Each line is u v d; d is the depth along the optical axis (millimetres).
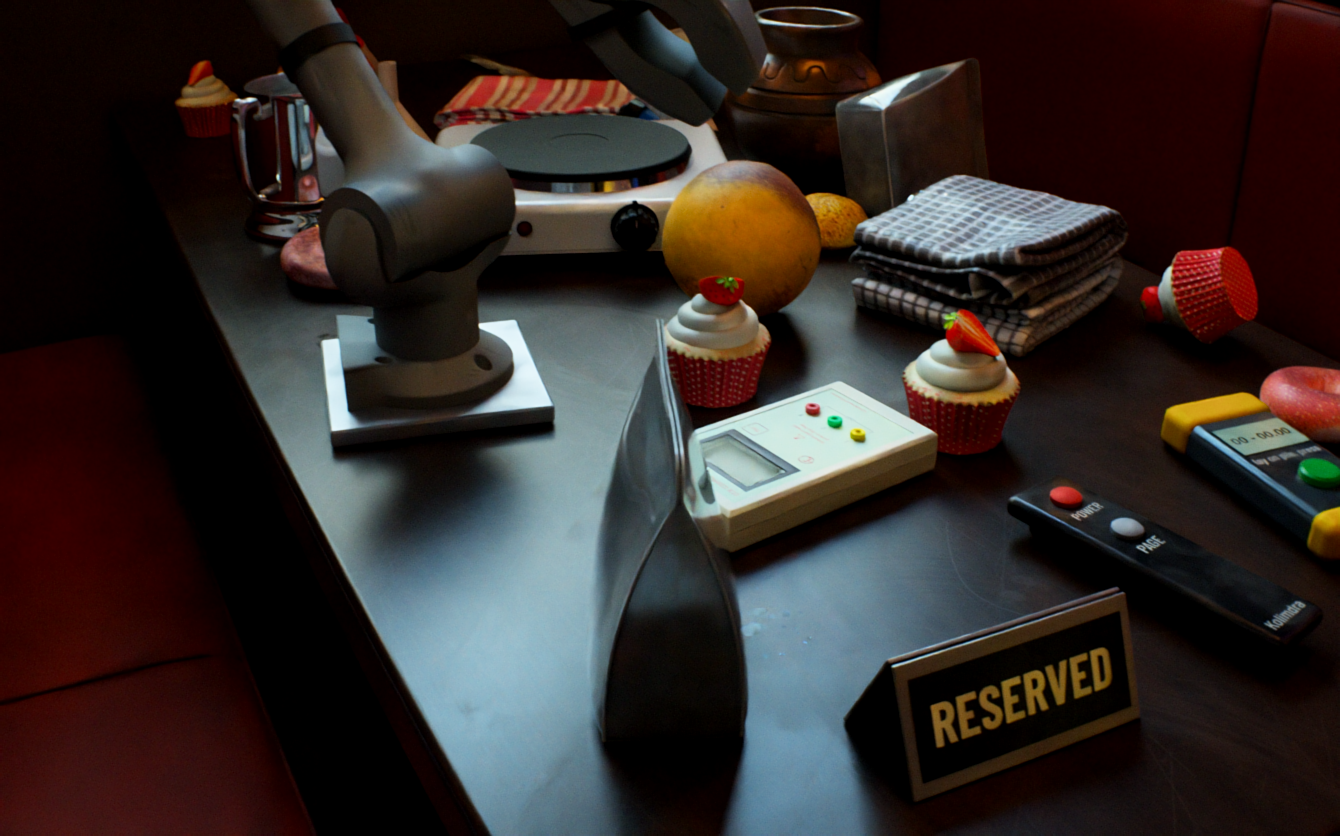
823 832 498
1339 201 1315
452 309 786
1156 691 572
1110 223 953
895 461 723
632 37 683
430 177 758
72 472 1281
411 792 1523
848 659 596
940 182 1017
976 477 745
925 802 512
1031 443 781
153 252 1626
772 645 605
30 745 916
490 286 992
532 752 537
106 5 1472
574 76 1612
